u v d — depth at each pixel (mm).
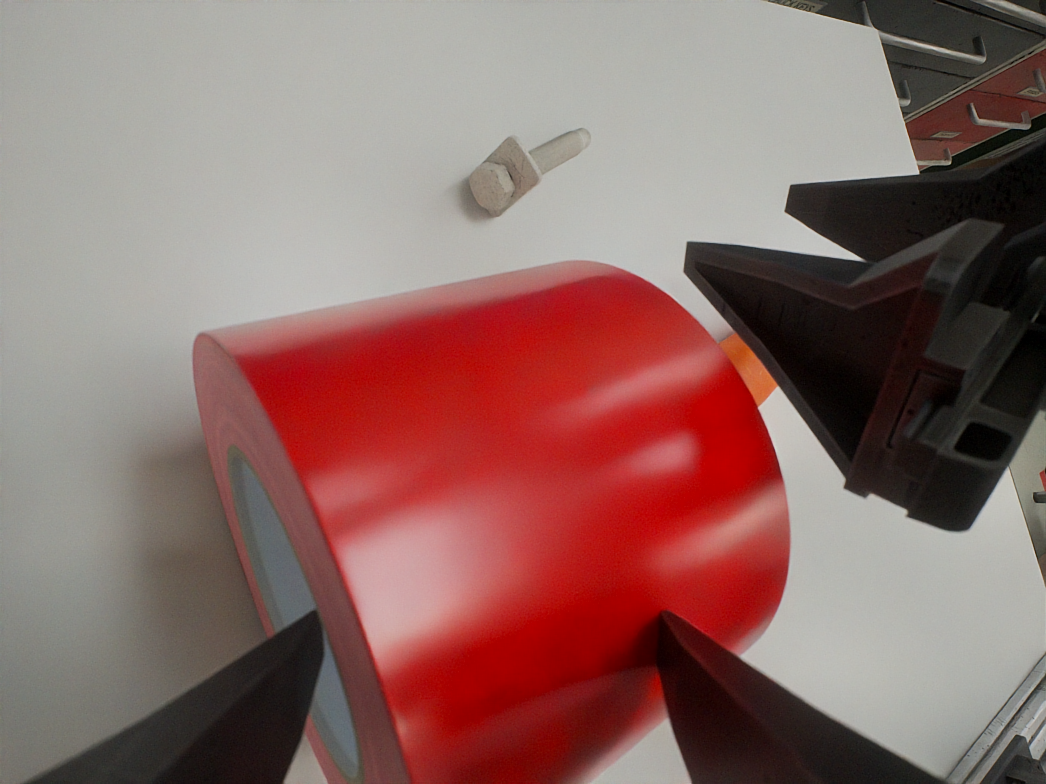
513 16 302
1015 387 128
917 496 114
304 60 240
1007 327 140
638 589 113
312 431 96
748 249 170
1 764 161
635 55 346
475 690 93
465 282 153
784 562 144
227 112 220
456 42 280
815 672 336
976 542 455
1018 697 438
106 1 206
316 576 101
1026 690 443
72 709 170
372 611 87
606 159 319
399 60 263
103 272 192
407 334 120
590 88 322
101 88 201
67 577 174
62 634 172
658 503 118
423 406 106
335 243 233
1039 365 134
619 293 148
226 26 226
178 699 84
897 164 494
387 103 256
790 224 399
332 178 237
